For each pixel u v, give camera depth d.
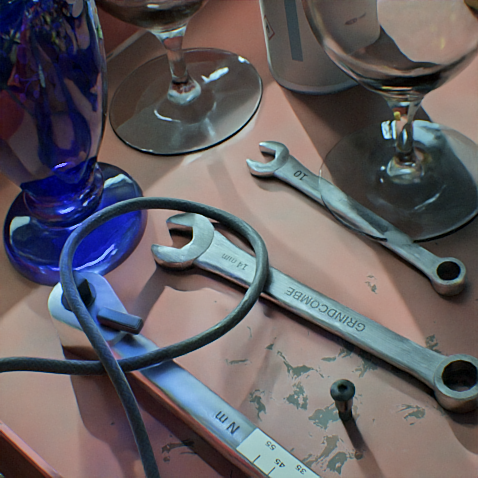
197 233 0.545
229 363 0.496
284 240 0.541
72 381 0.503
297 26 0.583
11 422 0.492
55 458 0.475
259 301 0.518
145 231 0.560
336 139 0.584
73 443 0.479
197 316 0.517
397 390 0.472
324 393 0.477
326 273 0.523
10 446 0.425
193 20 0.676
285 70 0.610
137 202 0.549
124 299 0.532
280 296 0.510
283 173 0.566
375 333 0.486
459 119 0.580
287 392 0.481
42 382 0.505
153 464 0.451
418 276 0.513
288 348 0.497
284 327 0.505
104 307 0.493
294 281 0.514
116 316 0.488
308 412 0.472
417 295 0.505
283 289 0.512
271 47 0.610
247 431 0.448
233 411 0.456
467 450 0.446
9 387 0.506
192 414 0.459
